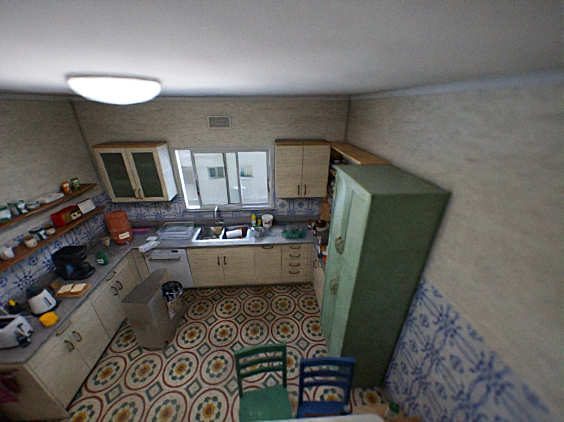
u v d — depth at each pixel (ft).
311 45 1.653
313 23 1.217
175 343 8.803
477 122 3.803
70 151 8.861
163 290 8.646
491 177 3.591
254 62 2.274
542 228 2.940
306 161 9.433
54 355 6.310
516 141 3.217
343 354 6.552
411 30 1.336
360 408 6.228
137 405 6.976
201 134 9.733
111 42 1.554
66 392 6.644
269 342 8.825
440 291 4.737
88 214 8.931
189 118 9.426
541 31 1.364
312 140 9.700
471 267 3.992
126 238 9.915
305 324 9.548
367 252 4.927
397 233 4.746
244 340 8.905
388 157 6.622
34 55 1.929
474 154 3.874
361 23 1.220
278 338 8.976
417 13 1.092
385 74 3.168
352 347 6.427
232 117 9.503
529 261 3.097
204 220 11.515
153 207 11.115
